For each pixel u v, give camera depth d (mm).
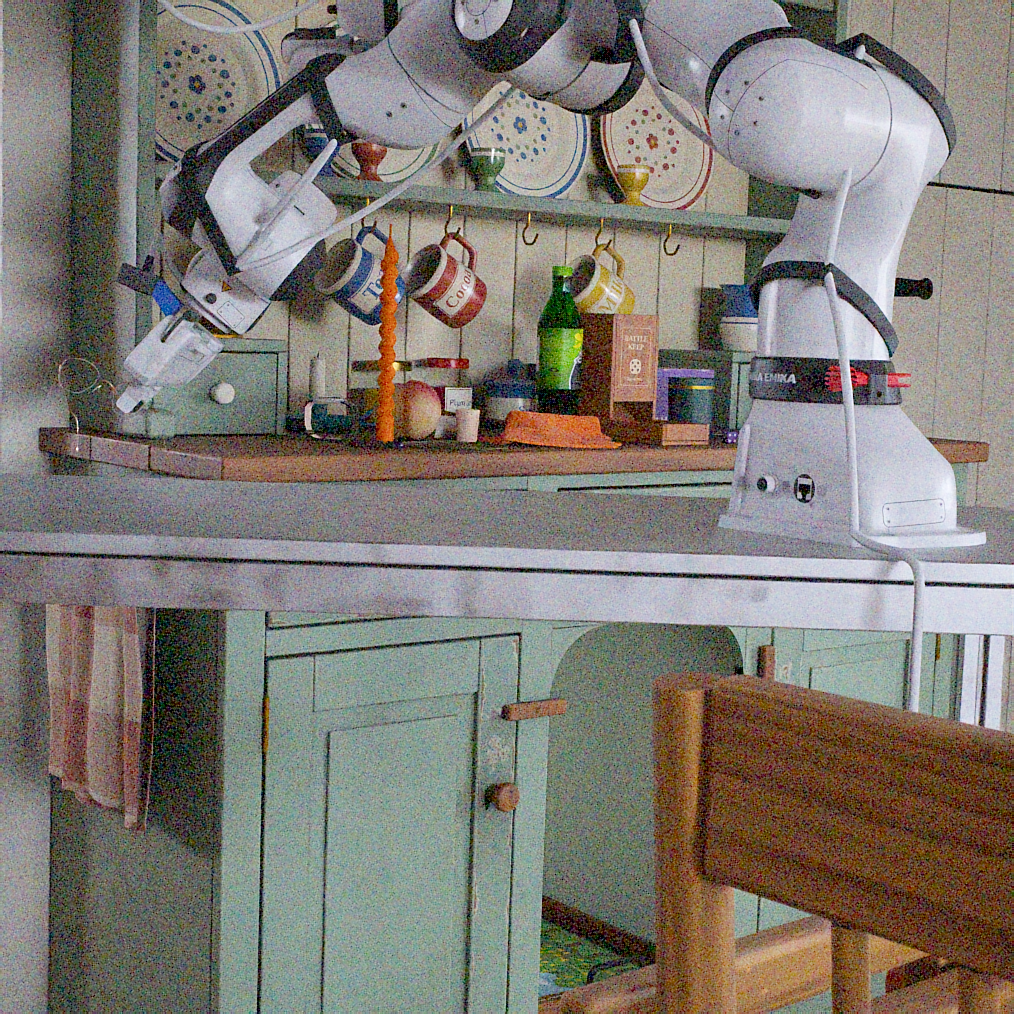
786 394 1432
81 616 2058
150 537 1269
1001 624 1281
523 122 2621
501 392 2565
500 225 2633
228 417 2192
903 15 3150
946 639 2668
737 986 712
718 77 1426
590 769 2695
